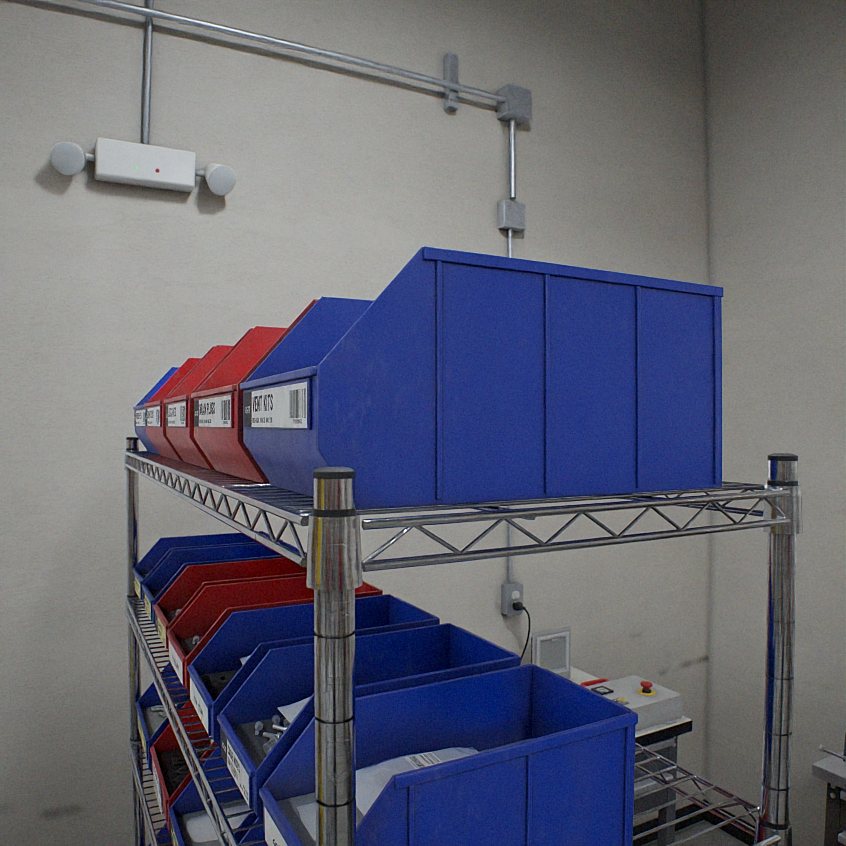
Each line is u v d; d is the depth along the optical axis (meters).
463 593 2.569
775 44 2.866
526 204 2.709
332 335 0.670
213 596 1.031
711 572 3.181
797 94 2.785
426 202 2.503
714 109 3.156
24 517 1.908
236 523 0.572
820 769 1.875
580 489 0.542
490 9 2.638
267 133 2.233
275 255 2.246
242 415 0.649
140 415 1.340
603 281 0.552
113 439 2.018
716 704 3.141
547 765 0.528
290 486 0.581
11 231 1.893
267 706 0.733
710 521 3.189
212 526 2.150
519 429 0.517
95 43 1.990
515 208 2.630
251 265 2.209
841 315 2.640
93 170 1.991
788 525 0.600
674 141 3.096
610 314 0.557
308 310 0.680
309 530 0.411
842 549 2.633
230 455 0.713
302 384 0.468
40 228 1.927
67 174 1.904
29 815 1.900
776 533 0.604
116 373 2.023
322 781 0.407
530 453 0.521
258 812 0.589
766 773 0.610
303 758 0.580
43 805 1.917
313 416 0.455
